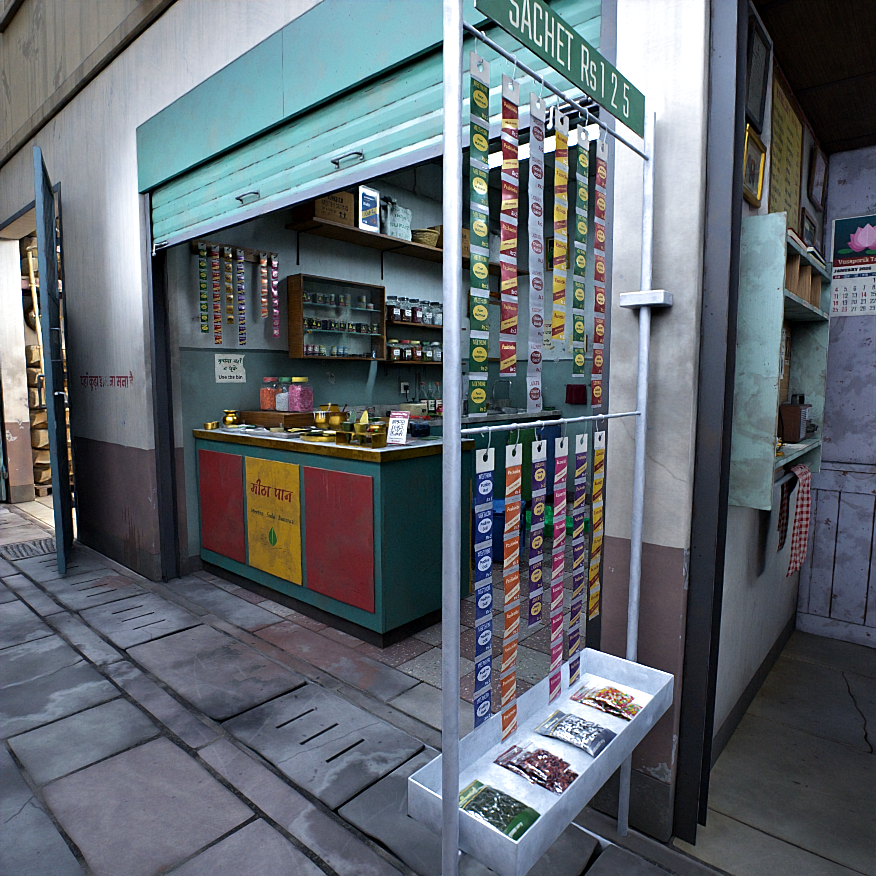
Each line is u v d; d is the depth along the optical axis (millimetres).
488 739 1149
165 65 2762
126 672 2260
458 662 859
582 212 1070
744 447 1482
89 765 1707
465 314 5199
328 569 2628
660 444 1355
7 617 2762
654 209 1320
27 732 1860
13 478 5304
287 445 2751
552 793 1030
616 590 1455
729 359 1349
